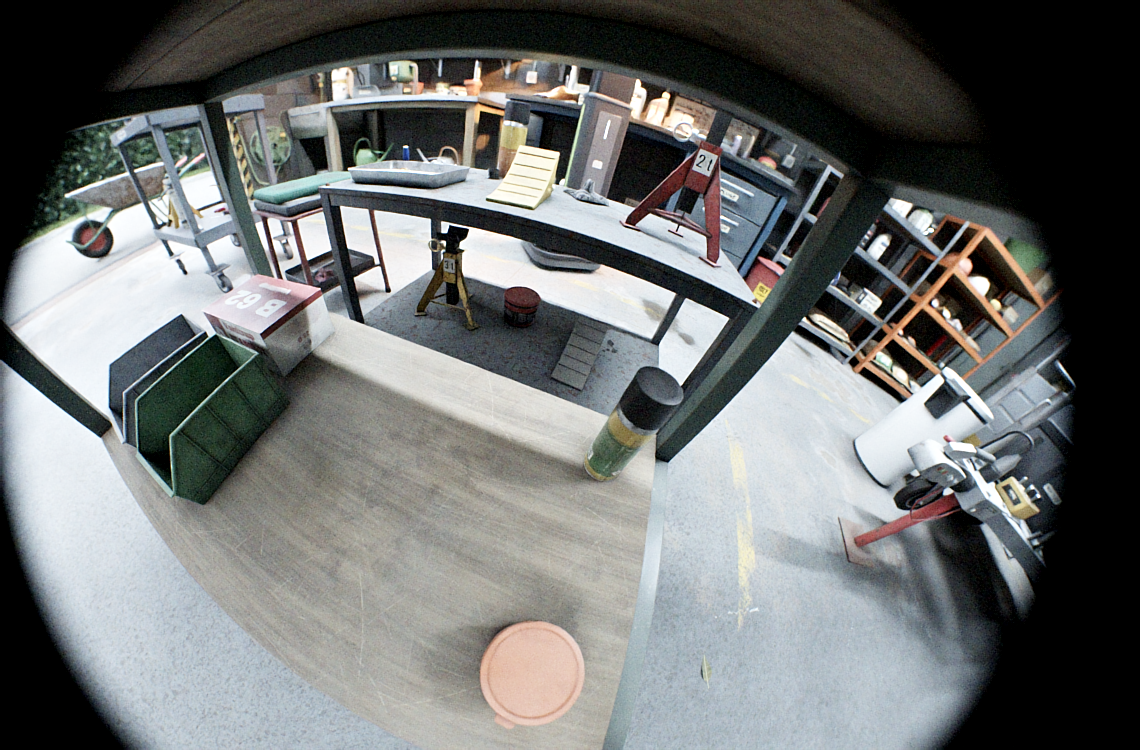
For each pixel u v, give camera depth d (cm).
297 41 17.1
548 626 23.5
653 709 37.3
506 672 20.2
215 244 126.2
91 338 58.0
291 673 30.7
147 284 89.0
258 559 25.9
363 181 47.1
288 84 138.4
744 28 9.0
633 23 13.3
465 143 149.9
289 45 17.4
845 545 65.5
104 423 25.8
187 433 23.8
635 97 118.9
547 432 48.8
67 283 75.5
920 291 121.8
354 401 45.3
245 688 25.9
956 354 136.2
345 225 157.8
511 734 20.5
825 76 9.2
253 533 27.7
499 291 98.0
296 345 46.1
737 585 56.1
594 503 41.7
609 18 13.5
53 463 28.8
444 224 174.8
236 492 30.1
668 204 140.9
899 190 11.3
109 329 64.0
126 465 25.0
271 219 160.5
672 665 43.4
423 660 24.4
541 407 52.2
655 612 50.9
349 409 44.1
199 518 25.9
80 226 76.7
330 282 83.4
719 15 8.8
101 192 77.8
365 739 27.3
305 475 35.1
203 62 14.2
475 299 92.0
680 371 109.2
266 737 22.0
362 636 24.4
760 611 51.6
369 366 51.0
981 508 29.1
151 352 30.7
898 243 122.2
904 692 31.4
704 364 47.7
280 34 14.3
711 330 141.7
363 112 187.0
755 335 29.7
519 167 49.3
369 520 33.7
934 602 49.8
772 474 82.1
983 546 70.2
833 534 68.6
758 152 135.6
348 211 179.1
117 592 24.1
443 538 34.5
